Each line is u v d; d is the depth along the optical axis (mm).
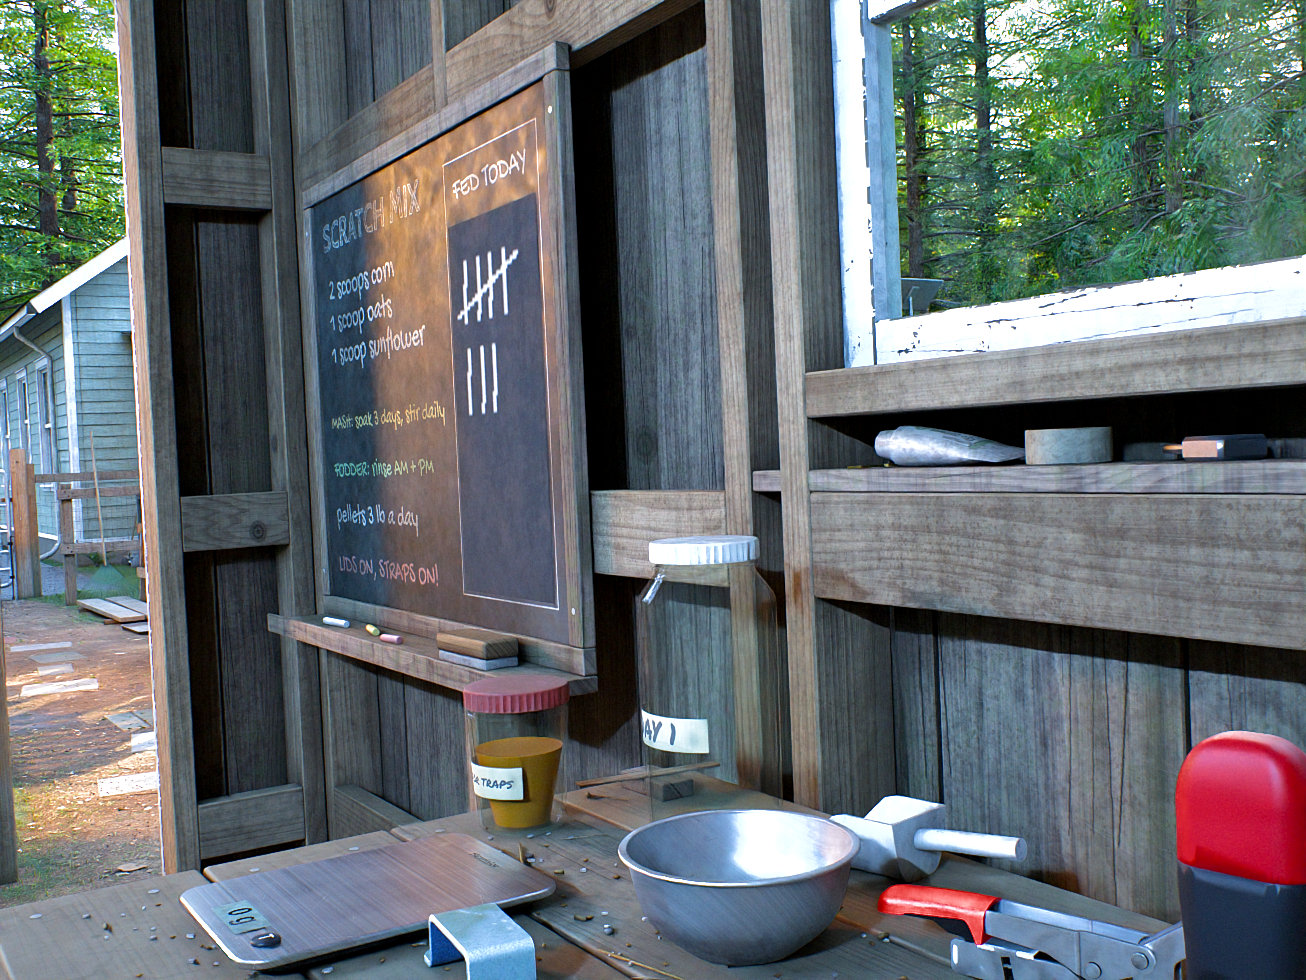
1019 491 900
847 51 1085
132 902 934
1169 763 913
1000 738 1044
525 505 1491
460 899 857
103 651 8658
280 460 2184
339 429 2002
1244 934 335
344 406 1978
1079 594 861
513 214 1478
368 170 1826
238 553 2204
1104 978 671
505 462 1529
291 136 2254
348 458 1975
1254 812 332
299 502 2171
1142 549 818
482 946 725
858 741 1121
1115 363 827
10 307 33933
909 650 1125
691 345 1378
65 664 8113
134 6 2026
